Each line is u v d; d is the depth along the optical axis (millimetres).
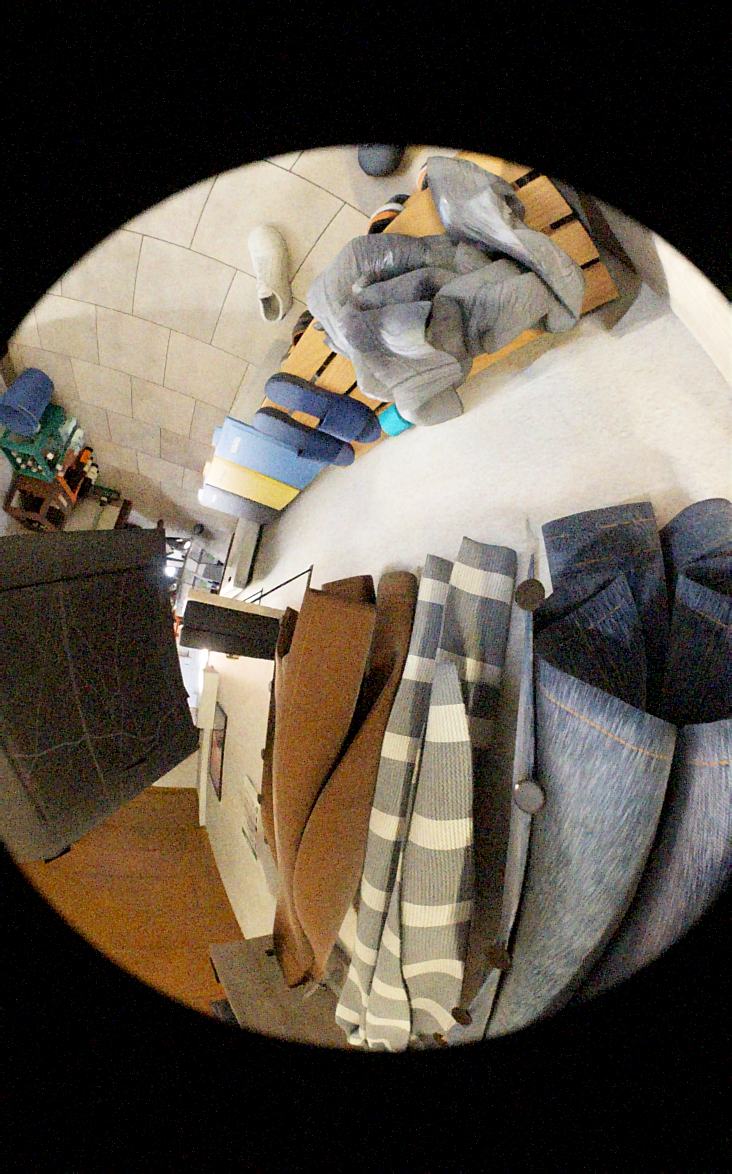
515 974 88
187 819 1654
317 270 555
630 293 227
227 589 1555
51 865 631
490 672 291
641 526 176
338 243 474
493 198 129
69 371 717
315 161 236
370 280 277
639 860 74
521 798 118
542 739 128
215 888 1076
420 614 365
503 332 285
